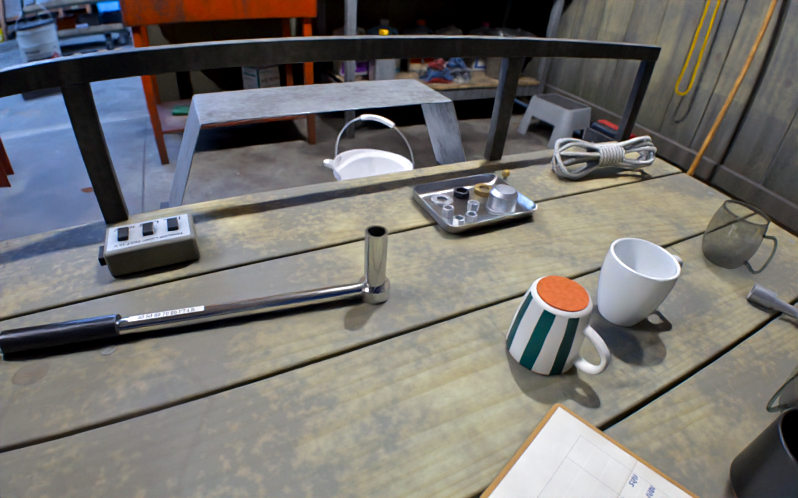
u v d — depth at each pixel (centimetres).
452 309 55.0
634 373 48.5
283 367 45.7
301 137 220.6
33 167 177.5
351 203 74.6
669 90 201.3
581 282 61.6
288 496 34.8
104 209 62.6
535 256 66.1
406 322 52.5
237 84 233.6
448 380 46.0
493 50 77.8
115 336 45.1
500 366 48.1
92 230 62.4
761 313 58.9
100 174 59.5
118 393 40.9
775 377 48.9
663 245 72.1
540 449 39.7
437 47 72.6
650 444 41.1
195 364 44.9
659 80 204.7
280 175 184.8
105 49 375.1
